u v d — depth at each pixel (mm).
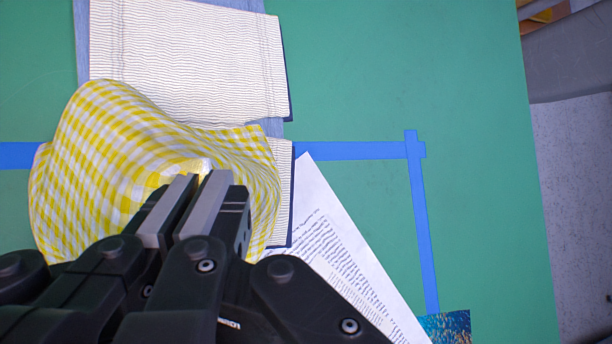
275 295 65
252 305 70
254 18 360
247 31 355
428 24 482
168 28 322
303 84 389
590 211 2116
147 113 182
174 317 55
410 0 472
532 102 1044
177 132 159
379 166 423
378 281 406
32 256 75
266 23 365
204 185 104
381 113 432
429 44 479
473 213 484
